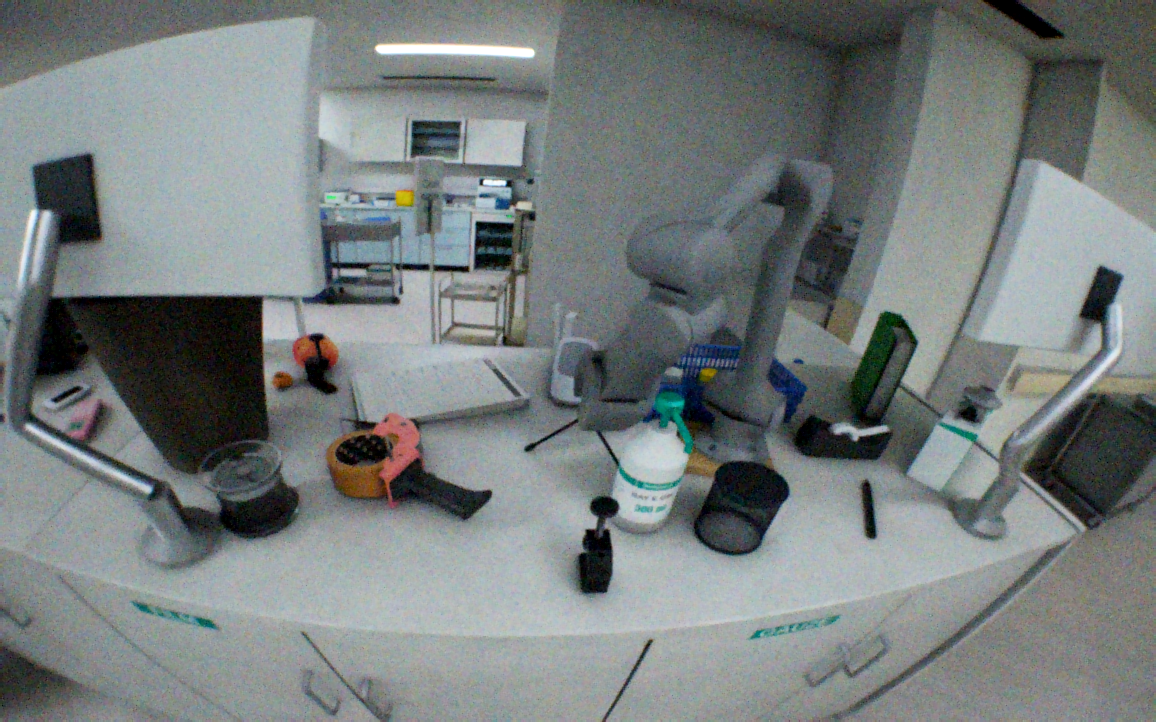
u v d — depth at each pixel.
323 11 1.910
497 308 3.037
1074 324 0.415
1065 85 1.164
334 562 0.426
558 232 2.471
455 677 0.474
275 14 1.826
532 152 5.327
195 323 0.422
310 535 0.454
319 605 0.371
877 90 1.855
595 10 1.855
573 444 0.699
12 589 0.360
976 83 1.345
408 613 0.386
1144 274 0.392
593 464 0.656
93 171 0.222
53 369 0.634
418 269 5.413
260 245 0.281
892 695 1.067
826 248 2.411
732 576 0.475
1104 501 1.724
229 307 0.458
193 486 0.479
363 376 0.789
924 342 2.006
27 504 0.347
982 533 0.530
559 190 2.350
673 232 0.348
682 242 0.339
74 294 0.266
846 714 0.976
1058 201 0.327
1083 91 1.089
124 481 0.330
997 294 0.378
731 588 0.458
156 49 0.189
